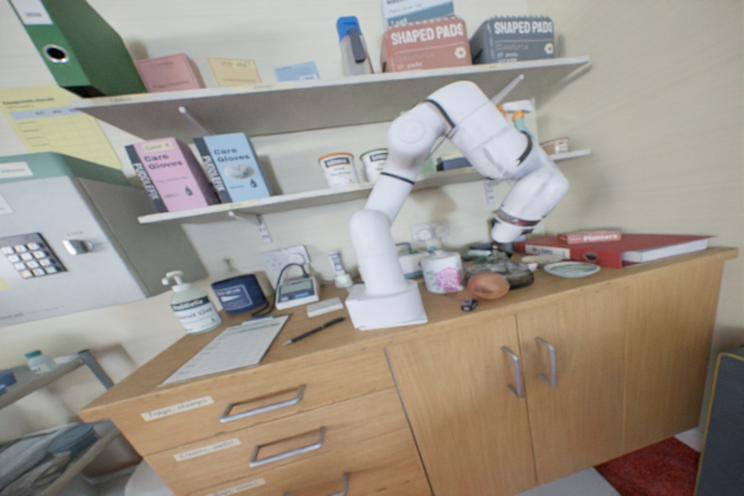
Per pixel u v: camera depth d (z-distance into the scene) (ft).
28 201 1.464
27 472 1.903
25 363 2.427
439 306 1.544
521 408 1.692
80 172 1.683
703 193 1.754
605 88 2.095
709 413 1.692
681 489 2.044
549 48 2.048
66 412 2.620
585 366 1.710
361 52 1.832
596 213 2.507
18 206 1.461
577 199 2.648
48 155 1.556
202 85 1.730
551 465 1.923
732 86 1.494
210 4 2.022
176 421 1.230
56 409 2.593
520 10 2.483
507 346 1.526
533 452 1.856
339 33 1.868
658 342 1.801
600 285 1.478
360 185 1.890
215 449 1.311
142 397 1.115
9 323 1.602
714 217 1.742
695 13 1.535
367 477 1.578
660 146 1.887
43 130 2.016
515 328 1.502
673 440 2.424
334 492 1.426
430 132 1.120
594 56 2.094
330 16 2.196
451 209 2.879
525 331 1.523
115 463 2.872
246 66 1.715
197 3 2.005
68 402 2.598
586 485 2.137
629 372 1.824
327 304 1.878
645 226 2.147
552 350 1.437
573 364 1.682
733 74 1.477
